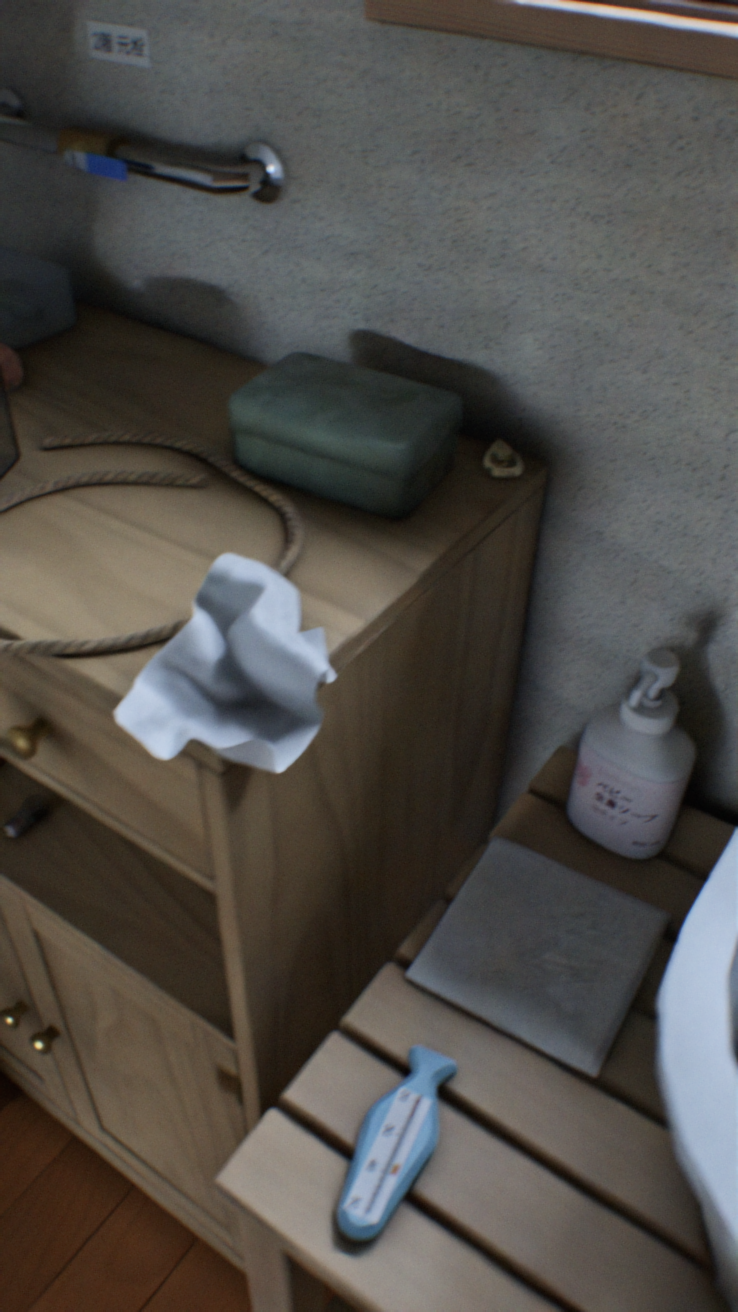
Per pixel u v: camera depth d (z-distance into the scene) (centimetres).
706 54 57.7
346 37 71.9
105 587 67.5
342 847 76.5
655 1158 66.1
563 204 69.5
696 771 89.6
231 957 70.5
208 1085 88.5
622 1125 67.8
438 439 73.4
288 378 76.9
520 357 77.8
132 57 83.5
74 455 79.8
